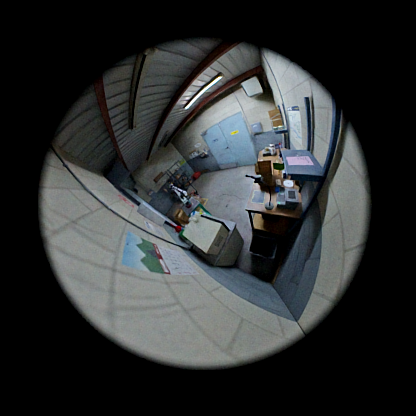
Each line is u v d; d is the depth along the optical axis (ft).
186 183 16.801
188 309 0.441
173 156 14.087
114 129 1.578
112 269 0.360
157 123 4.127
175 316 0.305
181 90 1.844
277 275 2.194
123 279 0.368
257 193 3.518
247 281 2.031
